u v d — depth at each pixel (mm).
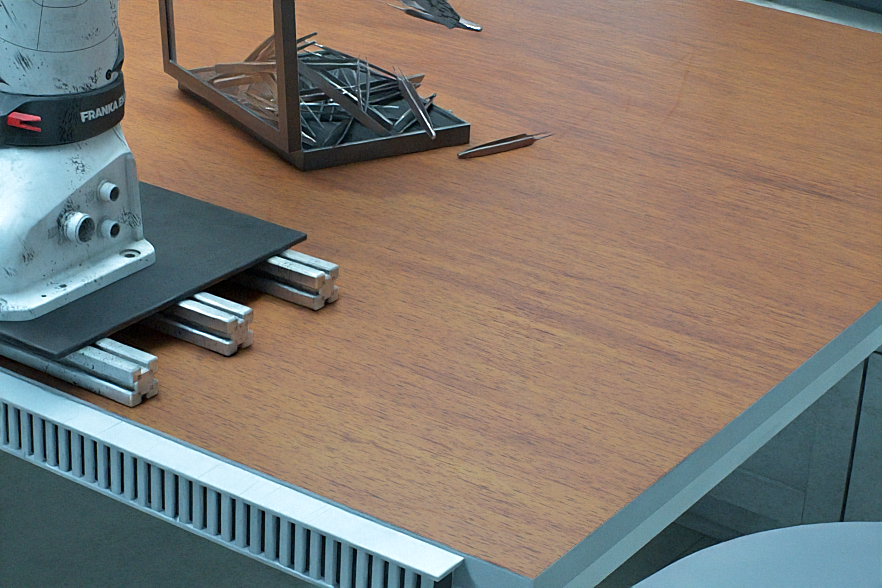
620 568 2993
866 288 1730
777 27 2431
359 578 1328
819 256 1789
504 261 1742
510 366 1559
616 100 2147
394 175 1913
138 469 1416
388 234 1783
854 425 2781
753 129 2087
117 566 2926
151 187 1756
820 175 1975
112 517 3049
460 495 1376
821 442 2821
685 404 1516
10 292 1515
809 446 2844
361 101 1961
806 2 2630
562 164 1963
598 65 2254
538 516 1356
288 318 1616
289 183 1881
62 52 1523
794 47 2360
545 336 1611
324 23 2345
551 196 1885
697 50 2326
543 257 1754
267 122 1919
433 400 1501
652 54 2302
